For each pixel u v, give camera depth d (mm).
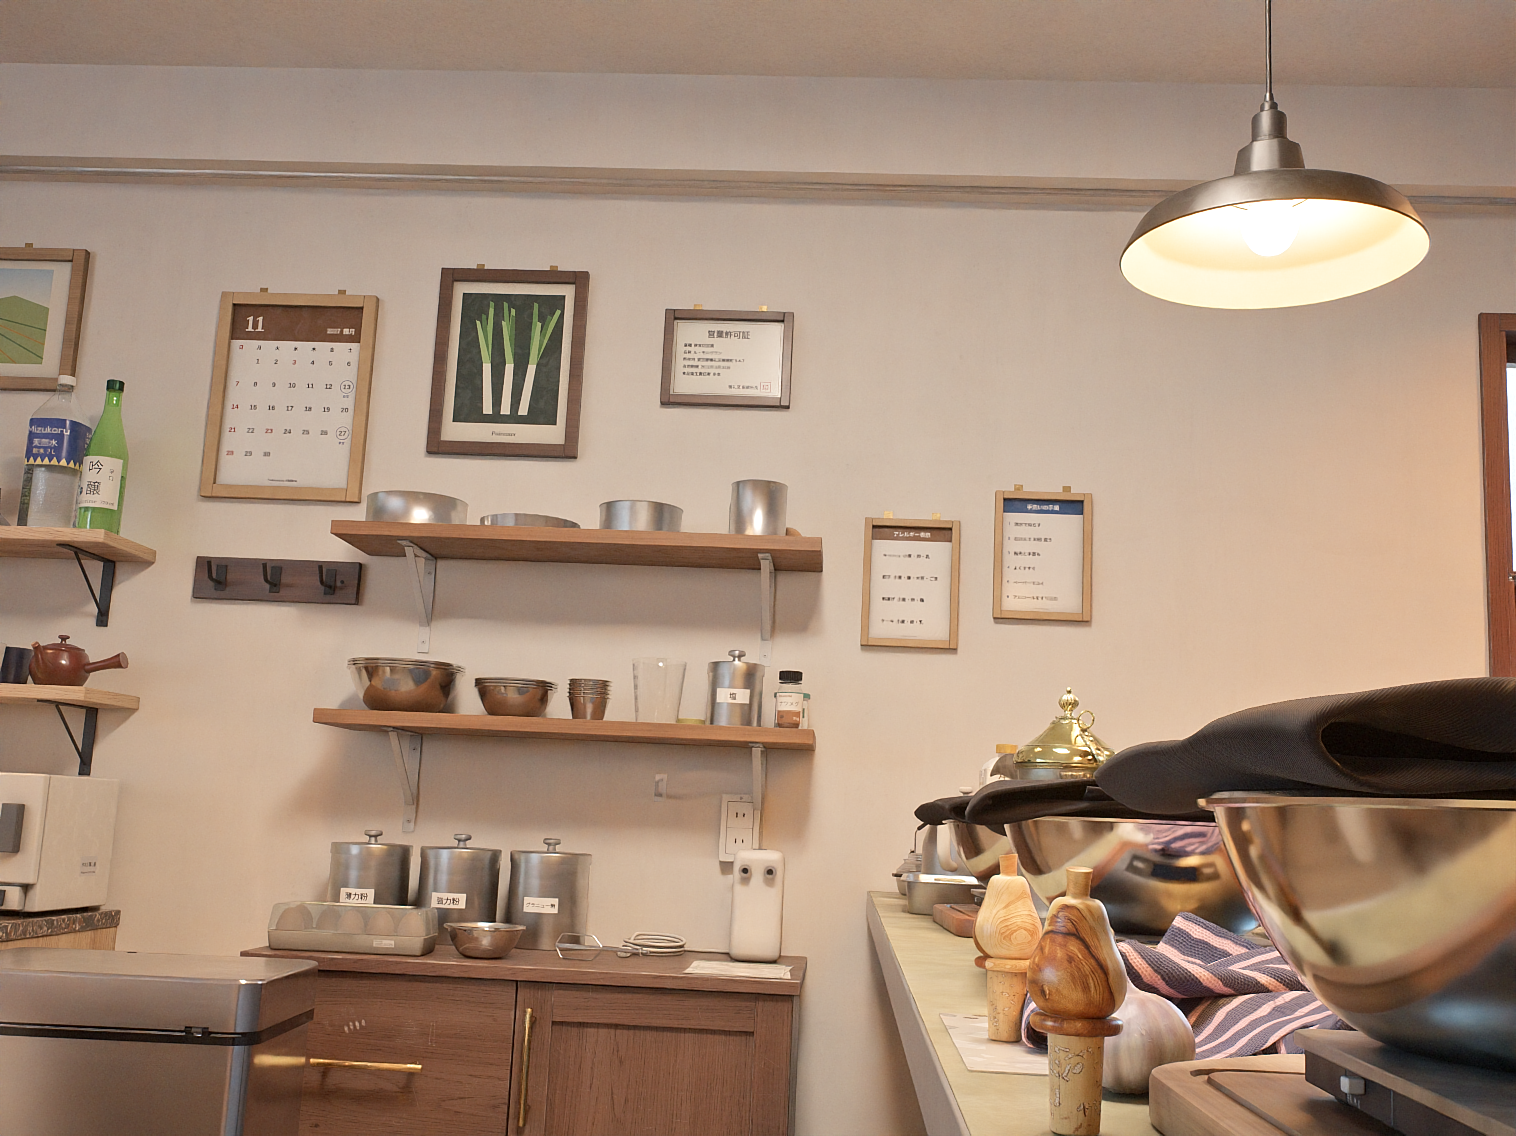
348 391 2912
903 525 2799
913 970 1178
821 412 2863
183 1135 1911
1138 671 2751
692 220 2940
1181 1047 633
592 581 2833
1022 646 2770
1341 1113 504
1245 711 440
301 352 2930
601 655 2809
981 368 2860
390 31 2755
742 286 2913
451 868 2596
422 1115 2273
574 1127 2266
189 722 2830
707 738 2552
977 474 2827
